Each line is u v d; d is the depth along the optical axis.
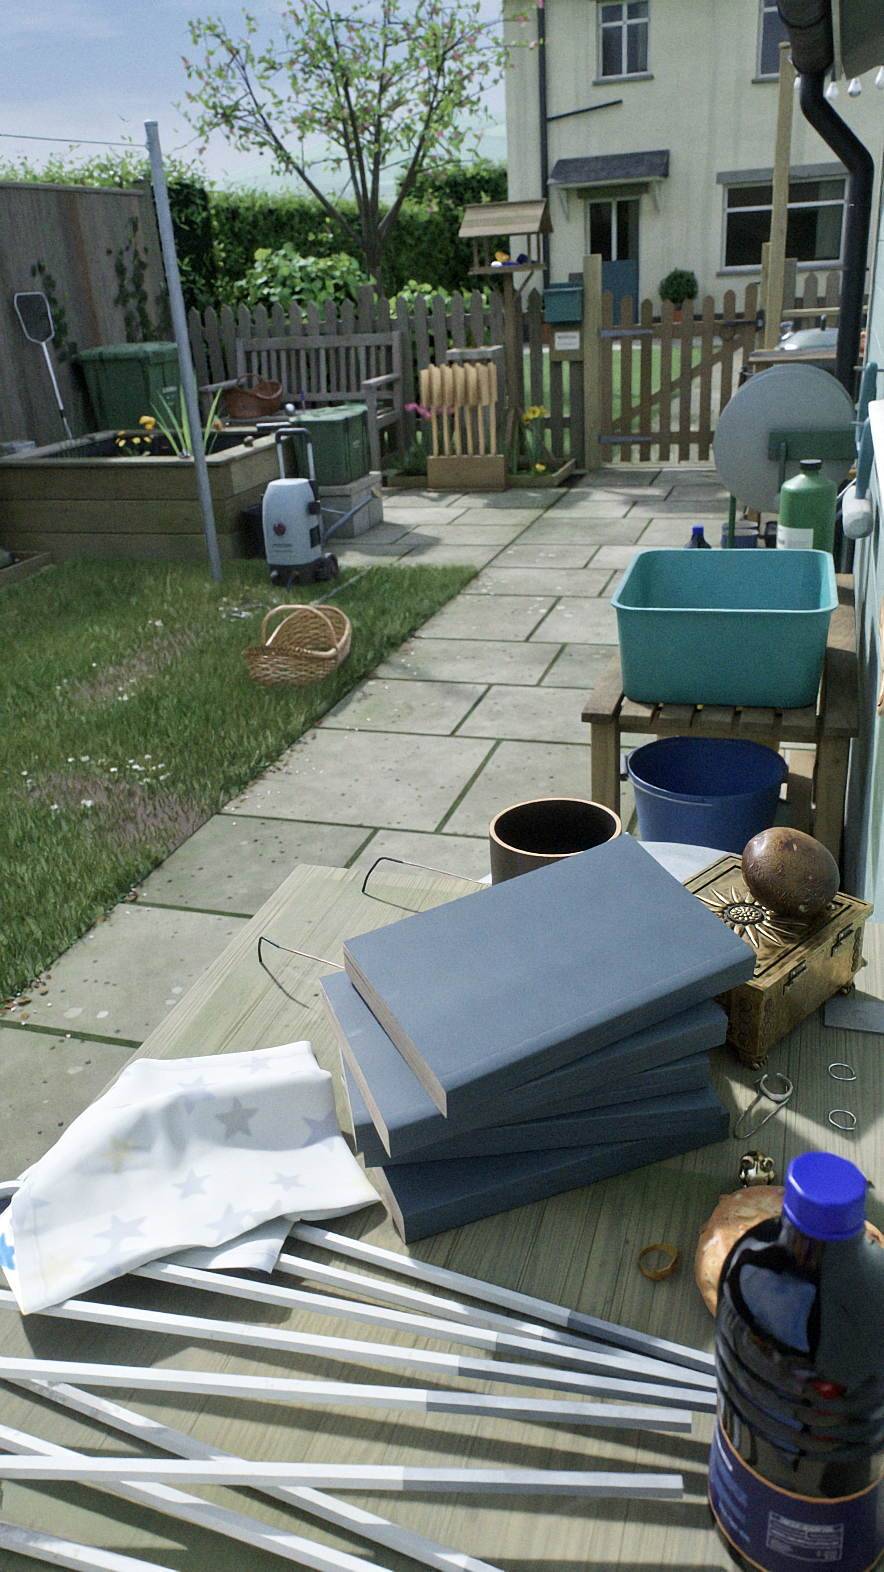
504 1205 0.558
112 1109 0.599
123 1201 0.553
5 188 6.177
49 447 5.980
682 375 6.899
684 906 0.601
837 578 2.576
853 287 3.403
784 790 2.852
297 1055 0.675
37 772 3.249
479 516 6.167
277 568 4.845
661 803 2.049
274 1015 0.722
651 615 1.855
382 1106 0.522
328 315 7.447
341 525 5.658
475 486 6.849
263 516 4.802
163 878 2.624
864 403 2.315
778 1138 0.597
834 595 1.854
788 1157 0.584
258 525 5.308
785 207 6.143
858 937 0.692
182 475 5.290
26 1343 0.508
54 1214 0.541
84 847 2.728
